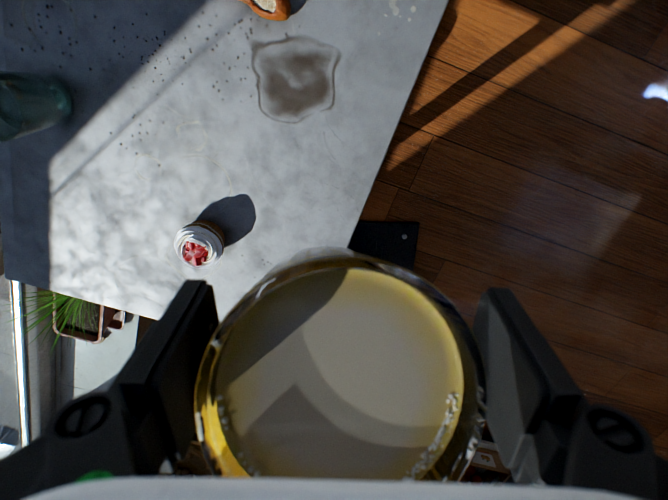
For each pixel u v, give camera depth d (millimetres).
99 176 506
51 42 433
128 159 495
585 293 1475
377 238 1366
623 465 65
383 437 111
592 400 1746
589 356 1623
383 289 109
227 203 521
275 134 477
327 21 419
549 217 1330
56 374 1480
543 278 1447
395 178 1275
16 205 528
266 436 108
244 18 419
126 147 488
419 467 111
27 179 510
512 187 1282
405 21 418
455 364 111
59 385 1508
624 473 64
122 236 547
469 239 1375
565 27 1064
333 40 428
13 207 529
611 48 1086
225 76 447
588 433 70
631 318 1527
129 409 78
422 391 111
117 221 537
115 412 72
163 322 91
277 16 400
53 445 66
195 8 416
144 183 510
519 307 99
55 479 61
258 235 543
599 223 1337
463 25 1066
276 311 106
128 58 440
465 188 1286
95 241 552
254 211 526
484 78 1128
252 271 571
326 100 457
